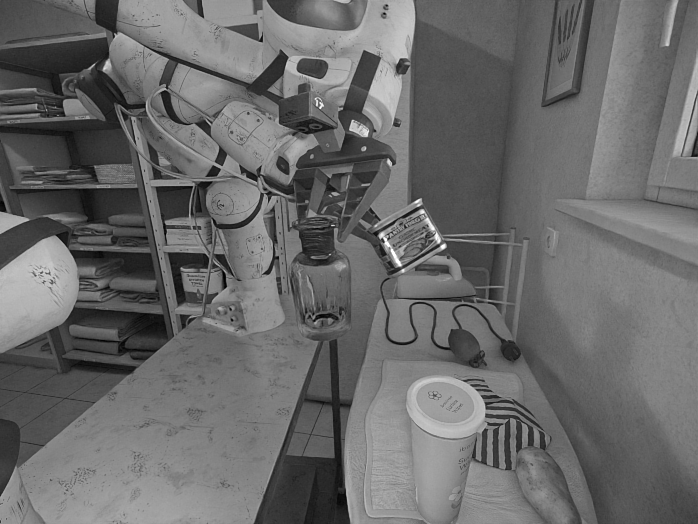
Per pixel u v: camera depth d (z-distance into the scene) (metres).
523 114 1.418
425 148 1.805
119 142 2.176
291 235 1.568
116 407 0.607
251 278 0.834
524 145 1.387
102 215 2.368
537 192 1.208
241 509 0.423
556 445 0.504
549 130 1.115
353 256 1.534
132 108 0.682
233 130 0.502
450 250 1.934
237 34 0.452
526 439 0.500
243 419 0.571
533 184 1.255
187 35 0.419
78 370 2.230
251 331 0.855
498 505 0.419
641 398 0.615
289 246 1.586
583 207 0.739
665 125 0.728
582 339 0.840
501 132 1.710
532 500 0.392
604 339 0.742
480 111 1.702
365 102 0.359
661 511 0.557
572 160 0.934
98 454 0.510
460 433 0.325
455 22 1.617
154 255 1.789
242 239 0.790
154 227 1.738
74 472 0.481
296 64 0.350
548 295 1.070
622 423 0.668
